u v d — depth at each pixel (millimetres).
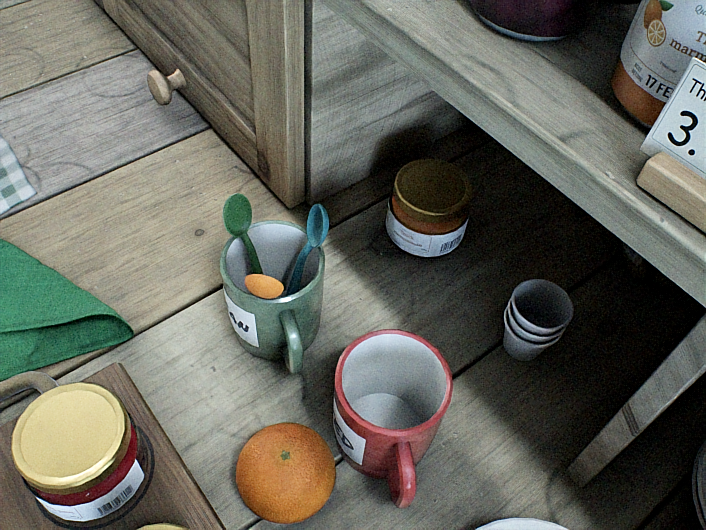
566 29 353
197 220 652
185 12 656
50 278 591
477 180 707
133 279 605
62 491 399
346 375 483
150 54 784
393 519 487
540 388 560
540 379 565
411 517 488
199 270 615
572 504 500
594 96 336
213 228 647
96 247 625
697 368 353
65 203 657
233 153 713
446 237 609
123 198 665
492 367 570
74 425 420
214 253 628
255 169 682
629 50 311
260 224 529
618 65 324
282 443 453
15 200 654
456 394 552
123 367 525
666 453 529
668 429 542
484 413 543
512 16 350
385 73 600
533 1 339
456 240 625
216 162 703
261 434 465
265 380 550
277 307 489
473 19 373
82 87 767
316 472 448
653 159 285
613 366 576
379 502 494
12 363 545
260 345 538
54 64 790
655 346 591
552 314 558
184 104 758
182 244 633
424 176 612
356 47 552
